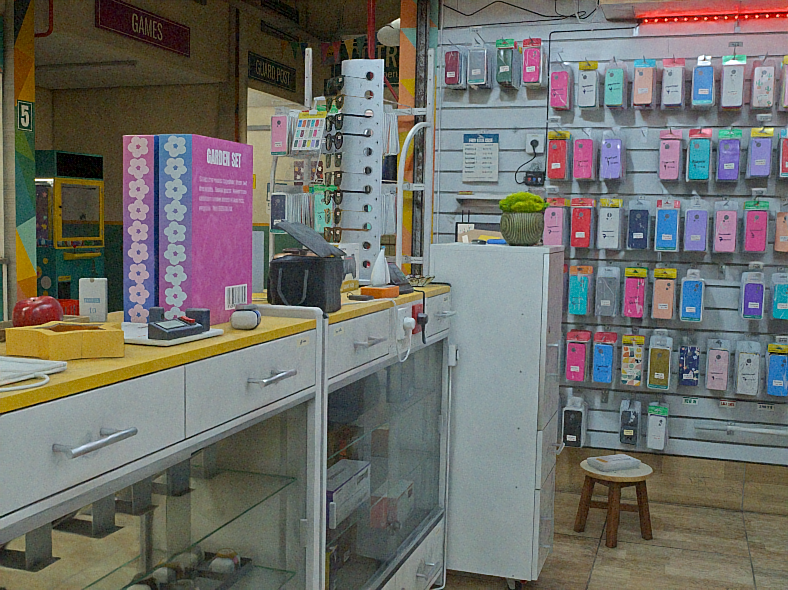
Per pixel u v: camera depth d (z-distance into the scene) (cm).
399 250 389.3
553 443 312.4
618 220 382.2
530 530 294.4
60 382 112.1
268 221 1196.7
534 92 410.7
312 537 193.4
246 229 186.1
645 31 392.9
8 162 660.3
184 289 166.5
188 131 999.5
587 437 415.4
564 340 415.3
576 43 402.9
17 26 652.8
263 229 1199.9
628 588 308.9
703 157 372.1
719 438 396.4
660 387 383.3
